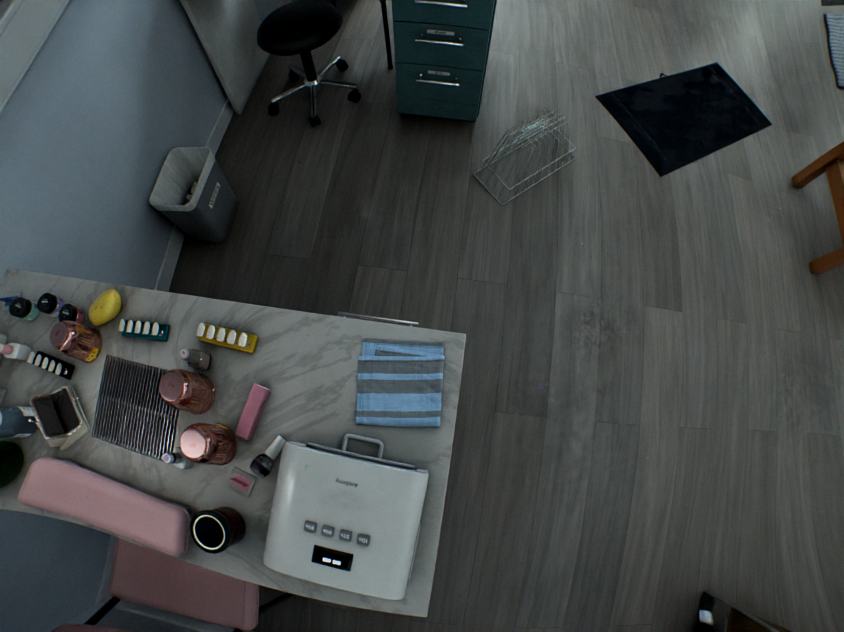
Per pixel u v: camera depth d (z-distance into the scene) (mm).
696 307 1604
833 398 1499
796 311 1609
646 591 1303
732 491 1400
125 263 1294
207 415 729
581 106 1861
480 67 1423
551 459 1447
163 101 1300
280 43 1370
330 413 737
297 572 565
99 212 1111
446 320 1574
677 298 1612
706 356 1549
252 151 1765
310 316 782
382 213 1684
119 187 1184
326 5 1425
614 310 1594
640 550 1350
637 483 1421
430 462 718
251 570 656
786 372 1531
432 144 1776
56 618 1054
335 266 1623
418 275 1618
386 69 1898
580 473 1433
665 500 1400
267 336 771
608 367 1535
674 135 1838
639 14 2115
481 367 1531
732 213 1734
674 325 1582
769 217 1740
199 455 615
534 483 1425
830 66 2058
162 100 1292
